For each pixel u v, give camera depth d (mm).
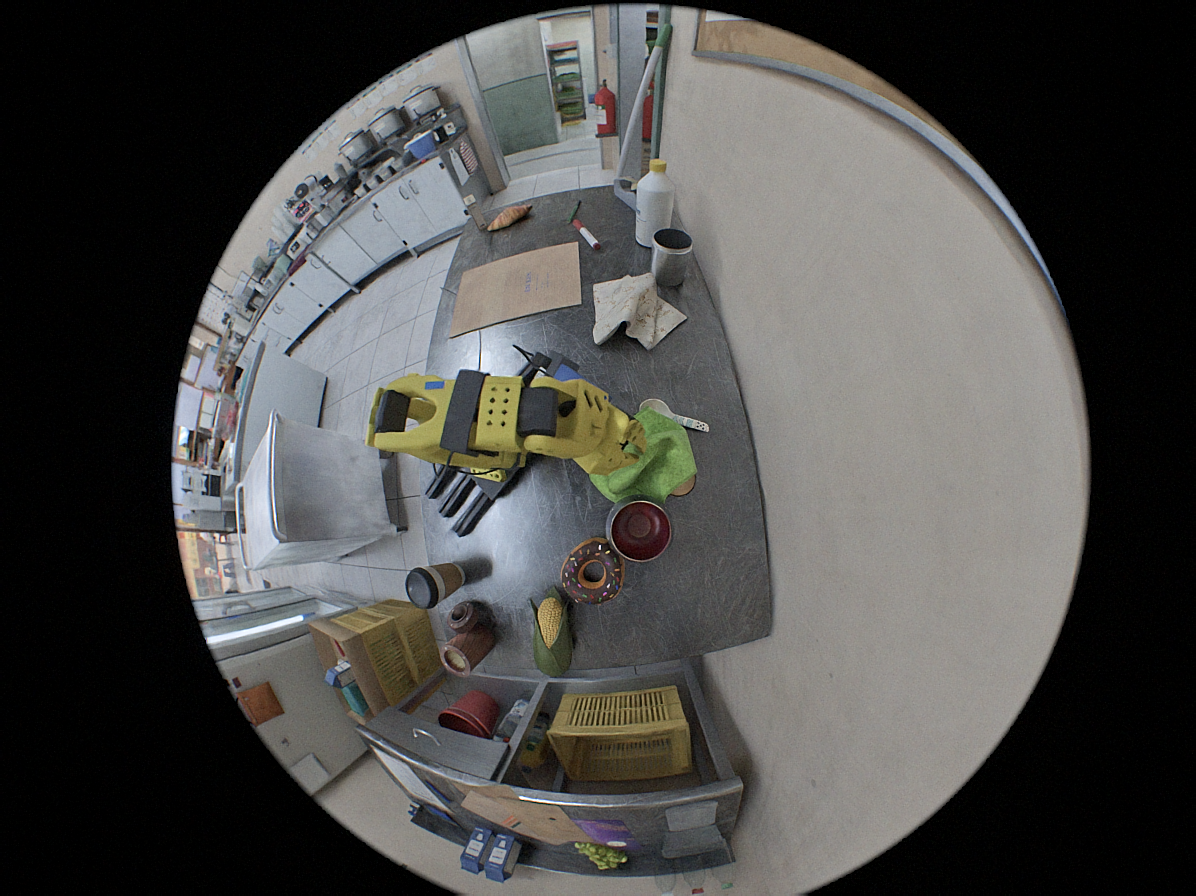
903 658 122
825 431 260
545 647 322
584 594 352
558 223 489
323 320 1360
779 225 221
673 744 780
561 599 379
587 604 389
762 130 134
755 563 398
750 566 397
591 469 243
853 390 204
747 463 418
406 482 1164
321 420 1213
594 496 410
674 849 228
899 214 71
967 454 86
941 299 77
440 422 161
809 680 271
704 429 418
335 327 1331
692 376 435
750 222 274
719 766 390
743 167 217
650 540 390
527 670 1054
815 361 252
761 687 432
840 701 191
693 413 427
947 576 98
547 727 857
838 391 226
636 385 432
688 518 407
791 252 225
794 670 317
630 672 1062
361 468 876
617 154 1127
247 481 350
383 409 148
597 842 239
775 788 250
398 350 1267
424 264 1371
